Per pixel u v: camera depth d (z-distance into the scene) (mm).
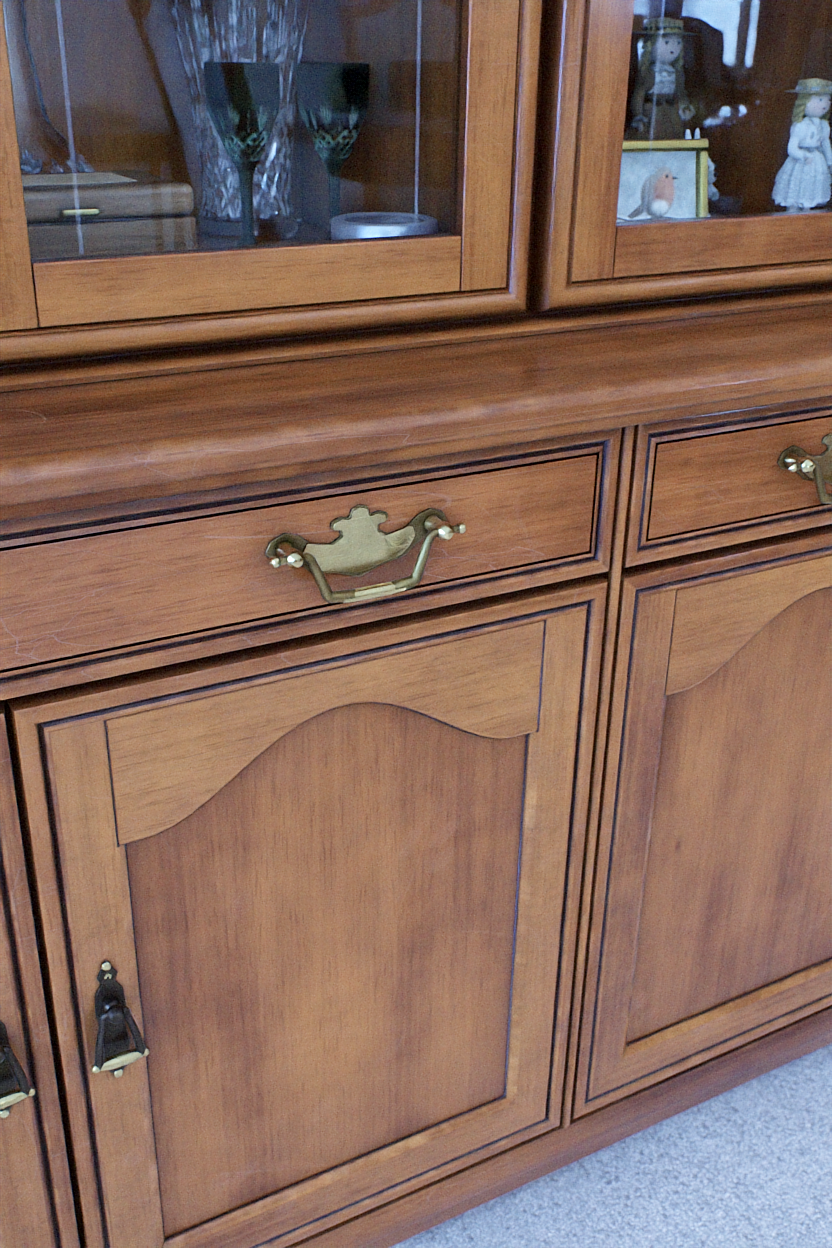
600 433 783
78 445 614
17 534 632
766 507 882
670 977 1053
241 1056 850
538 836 899
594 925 966
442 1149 983
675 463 825
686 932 1040
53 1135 787
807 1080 1222
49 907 721
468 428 698
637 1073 1072
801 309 955
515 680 831
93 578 658
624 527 821
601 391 736
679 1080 1117
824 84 1018
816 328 892
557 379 747
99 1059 765
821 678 997
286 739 767
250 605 710
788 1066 1239
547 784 882
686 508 845
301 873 814
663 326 891
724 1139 1155
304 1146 915
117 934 753
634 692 889
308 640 746
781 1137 1158
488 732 838
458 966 921
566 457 779
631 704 892
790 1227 1070
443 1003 928
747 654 942
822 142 1050
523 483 771
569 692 858
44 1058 761
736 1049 1147
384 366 770
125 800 721
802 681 986
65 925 736
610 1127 1092
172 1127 845
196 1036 824
